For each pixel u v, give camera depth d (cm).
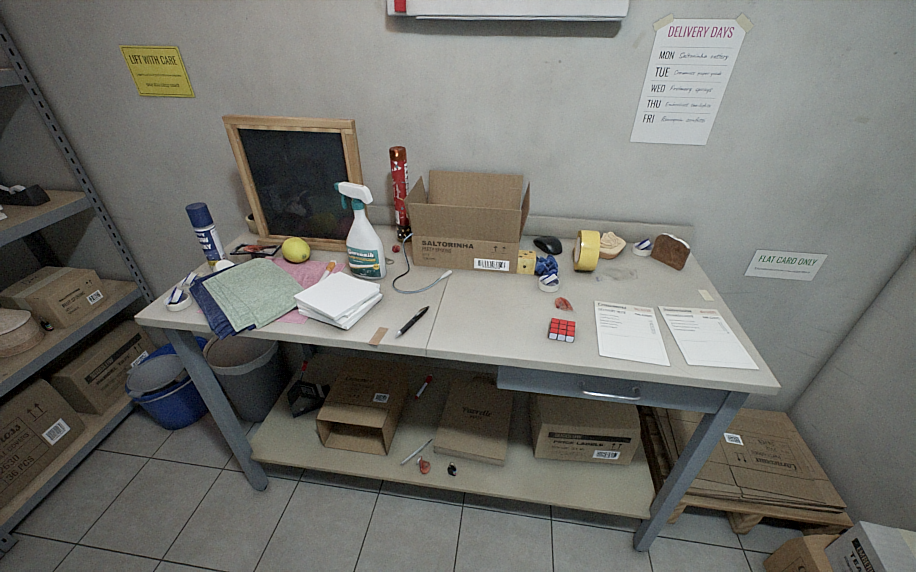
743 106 106.1
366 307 98.6
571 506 127.9
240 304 96.0
